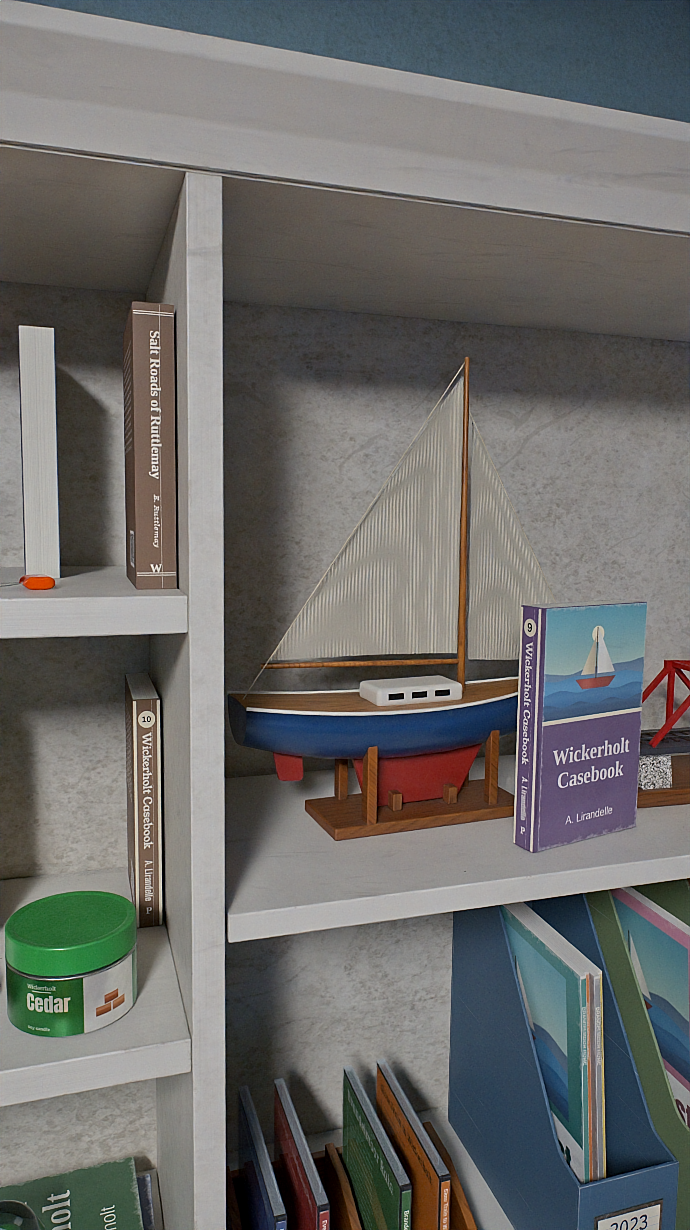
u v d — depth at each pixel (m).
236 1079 0.829
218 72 0.438
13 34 0.407
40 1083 0.496
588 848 0.633
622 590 0.904
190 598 0.489
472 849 0.628
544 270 0.642
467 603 0.850
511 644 0.732
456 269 0.643
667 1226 0.678
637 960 0.788
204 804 0.504
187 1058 0.522
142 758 0.645
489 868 0.595
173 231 0.523
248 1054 0.830
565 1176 0.666
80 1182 0.738
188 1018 0.536
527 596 0.728
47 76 0.422
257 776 0.795
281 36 0.763
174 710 0.576
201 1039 0.519
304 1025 0.845
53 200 0.510
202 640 0.493
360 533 0.666
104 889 0.725
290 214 0.529
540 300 0.732
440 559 0.691
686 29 0.885
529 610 0.612
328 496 0.795
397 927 0.865
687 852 0.628
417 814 0.671
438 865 0.599
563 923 0.825
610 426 0.878
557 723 0.620
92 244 0.594
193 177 0.465
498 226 0.546
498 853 0.621
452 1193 0.727
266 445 0.772
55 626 0.471
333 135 0.472
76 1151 0.788
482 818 0.684
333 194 0.495
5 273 0.670
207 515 0.486
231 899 0.542
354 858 0.609
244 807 0.711
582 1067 0.655
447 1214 0.637
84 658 0.744
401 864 0.599
